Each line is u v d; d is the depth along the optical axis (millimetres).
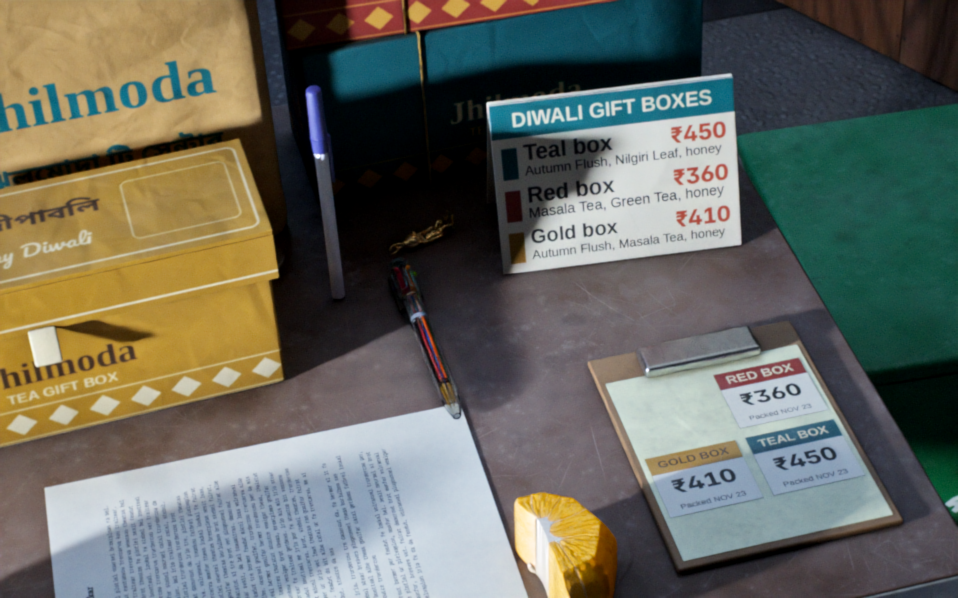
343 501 1055
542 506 989
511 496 1052
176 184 1097
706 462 1058
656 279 1188
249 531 1041
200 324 1090
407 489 1059
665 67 1270
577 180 1184
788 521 1021
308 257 1223
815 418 1080
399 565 1017
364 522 1042
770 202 1580
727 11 2827
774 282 1180
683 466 1057
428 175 1271
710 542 1013
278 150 1314
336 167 1247
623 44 1250
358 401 1117
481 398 1114
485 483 1060
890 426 1079
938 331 1446
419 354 1146
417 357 1144
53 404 1094
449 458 1076
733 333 1127
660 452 1066
